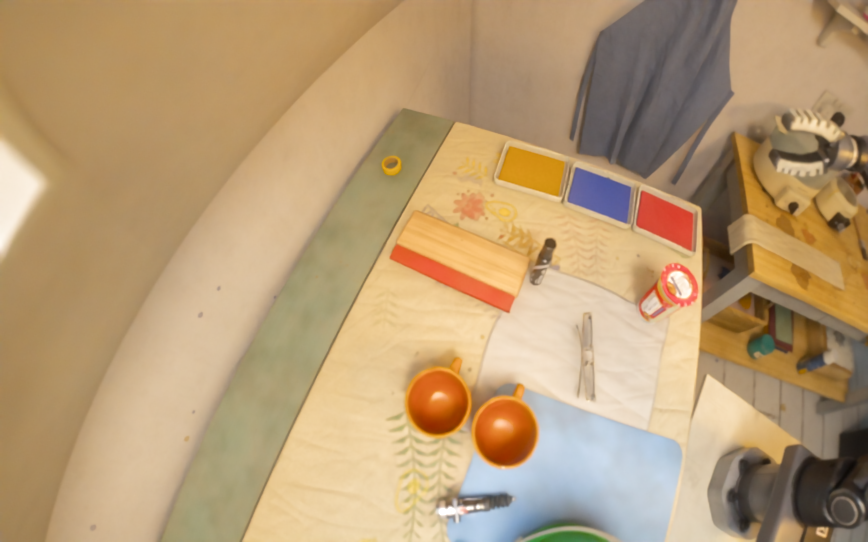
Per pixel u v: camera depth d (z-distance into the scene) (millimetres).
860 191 759
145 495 352
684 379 505
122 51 102
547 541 358
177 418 415
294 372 517
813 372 1108
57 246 121
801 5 583
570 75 1141
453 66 1101
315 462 448
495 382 512
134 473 332
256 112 358
